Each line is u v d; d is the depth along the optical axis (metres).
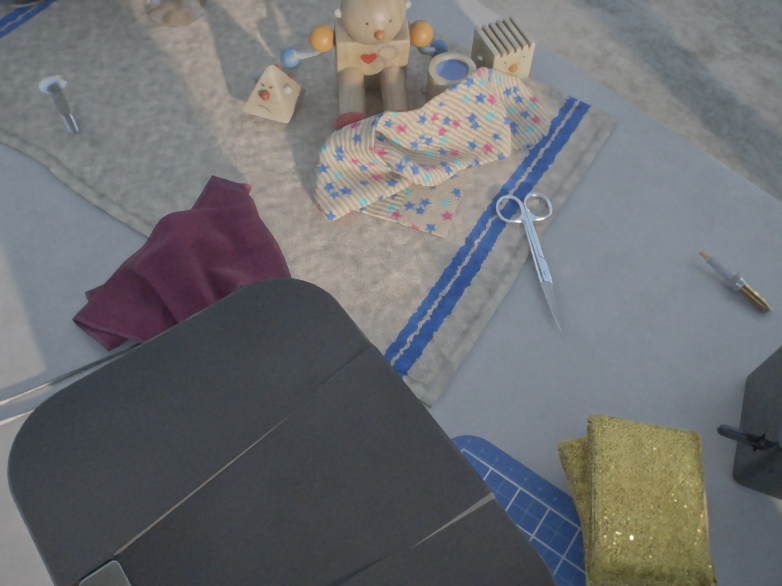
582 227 0.687
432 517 0.379
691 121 1.807
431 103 0.686
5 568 0.518
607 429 0.522
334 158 0.681
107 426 0.399
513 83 0.750
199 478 0.386
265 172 0.700
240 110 0.738
